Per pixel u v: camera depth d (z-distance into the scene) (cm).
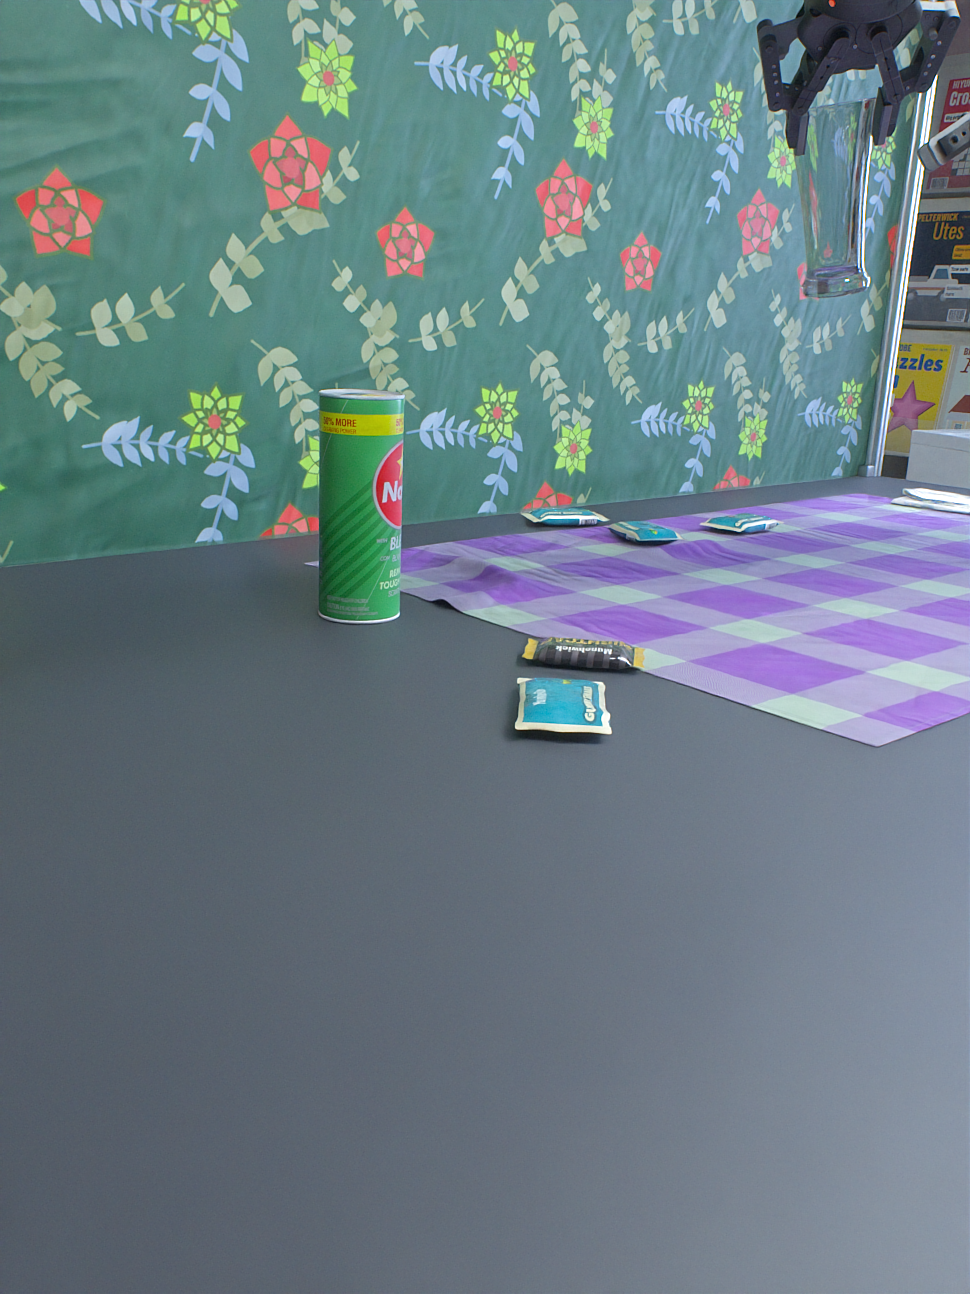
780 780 66.9
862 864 57.1
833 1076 41.1
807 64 88.2
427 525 139.0
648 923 50.7
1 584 103.0
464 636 93.2
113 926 48.6
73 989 44.2
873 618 104.0
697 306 163.3
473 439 142.7
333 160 121.8
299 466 127.6
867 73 175.7
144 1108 38.0
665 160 152.8
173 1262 32.1
